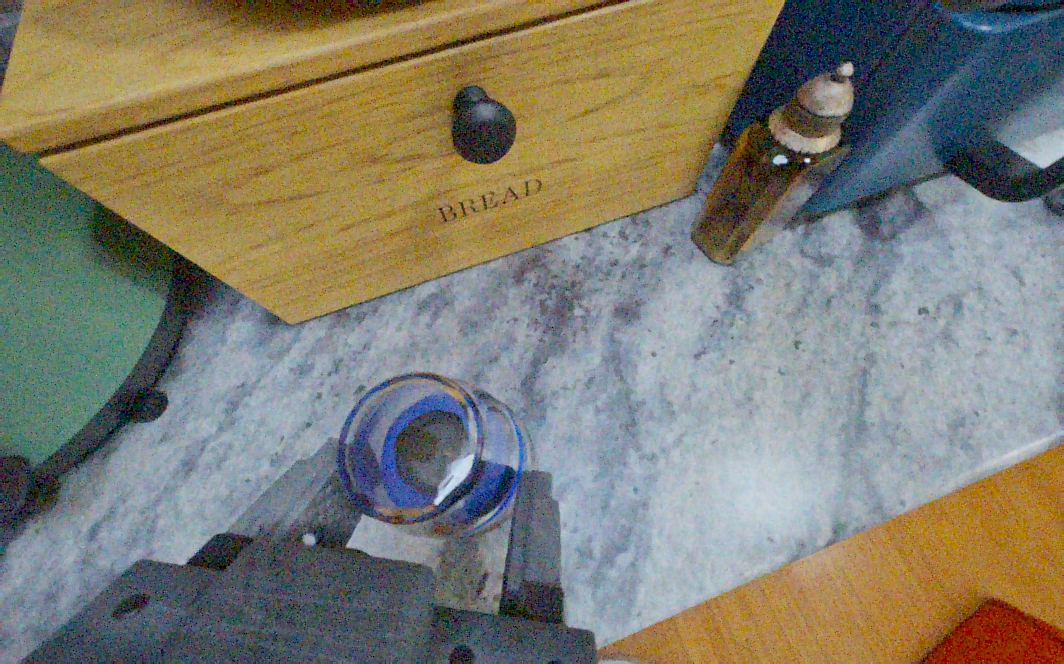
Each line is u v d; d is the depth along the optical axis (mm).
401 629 53
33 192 220
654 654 967
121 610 68
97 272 247
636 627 241
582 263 338
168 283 296
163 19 172
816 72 268
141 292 274
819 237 339
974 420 277
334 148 200
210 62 159
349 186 223
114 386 264
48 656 61
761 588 1011
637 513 262
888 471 267
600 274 333
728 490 266
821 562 1029
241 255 240
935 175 360
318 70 167
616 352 306
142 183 183
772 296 320
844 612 986
